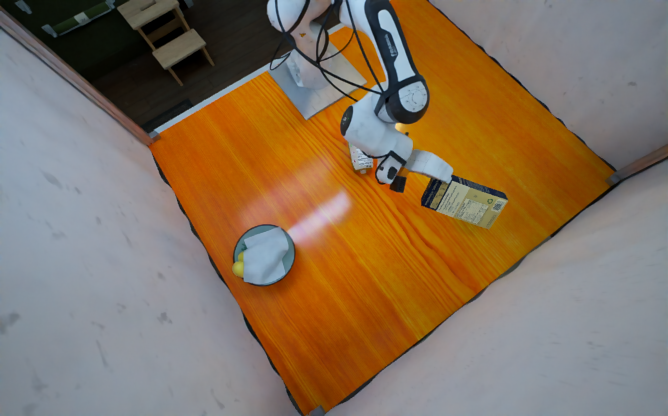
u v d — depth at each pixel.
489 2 1.201
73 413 0.337
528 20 1.121
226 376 0.690
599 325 0.385
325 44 1.144
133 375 0.450
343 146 1.233
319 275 1.086
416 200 1.157
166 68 2.150
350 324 1.035
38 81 0.765
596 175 1.164
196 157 1.240
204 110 1.306
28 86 0.702
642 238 0.559
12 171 0.484
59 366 0.362
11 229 0.415
